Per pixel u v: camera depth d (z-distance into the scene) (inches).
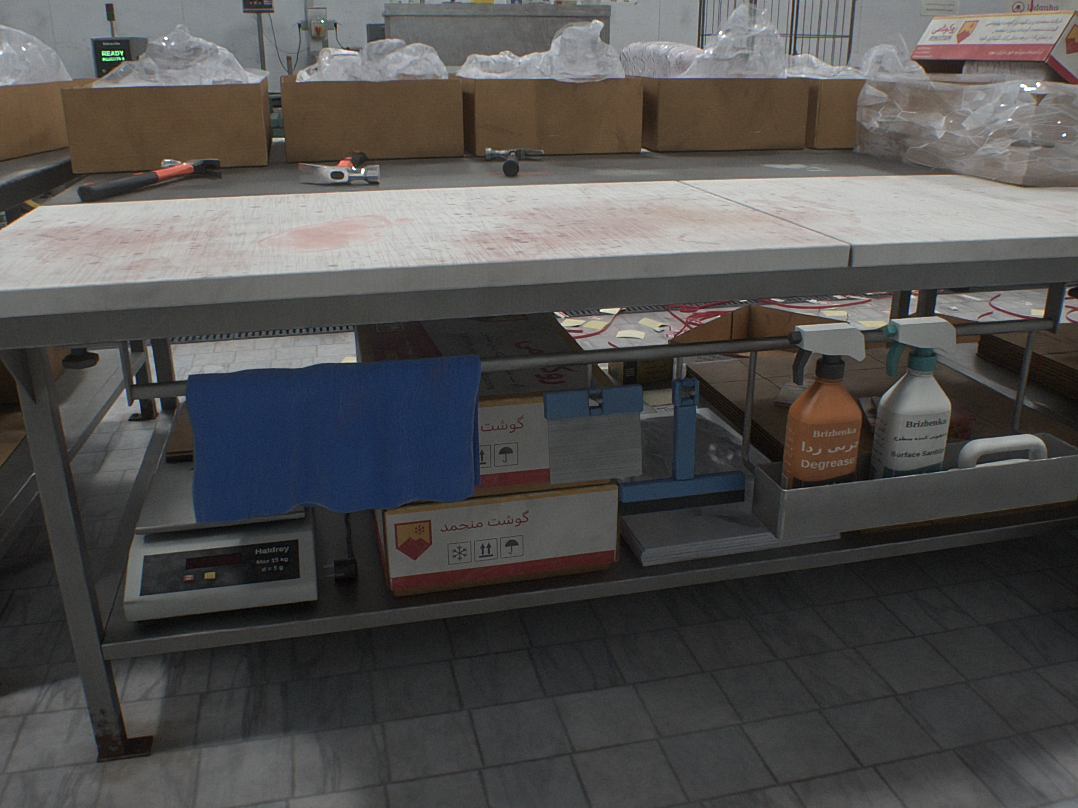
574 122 81.46
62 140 91.75
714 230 48.79
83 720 62.74
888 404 46.74
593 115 81.62
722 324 135.50
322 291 40.37
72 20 282.09
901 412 46.13
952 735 61.52
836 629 73.16
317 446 43.86
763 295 46.32
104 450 105.54
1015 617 74.40
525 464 60.07
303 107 75.97
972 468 47.62
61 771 58.13
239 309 40.56
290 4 295.41
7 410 93.26
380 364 43.52
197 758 59.54
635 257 43.21
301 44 300.36
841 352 44.62
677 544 65.55
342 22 300.96
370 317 42.07
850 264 46.10
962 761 59.19
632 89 81.58
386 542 60.01
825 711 64.02
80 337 39.36
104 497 94.44
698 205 56.47
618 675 67.92
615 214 53.31
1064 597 77.04
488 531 61.23
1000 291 175.70
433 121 78.95
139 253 43.65
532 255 42.84
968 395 91.60
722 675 67.86
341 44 303.23
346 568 63.08
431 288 41.46
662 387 99.66
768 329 140.31
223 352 139.56
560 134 81.56
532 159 78.35
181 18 289.32
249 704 64.65
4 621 73.60
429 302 42.47
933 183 66.94
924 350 45.83
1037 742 60.68
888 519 47.42
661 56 91.04
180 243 45.82
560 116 81.00
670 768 59.00
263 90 77.47
